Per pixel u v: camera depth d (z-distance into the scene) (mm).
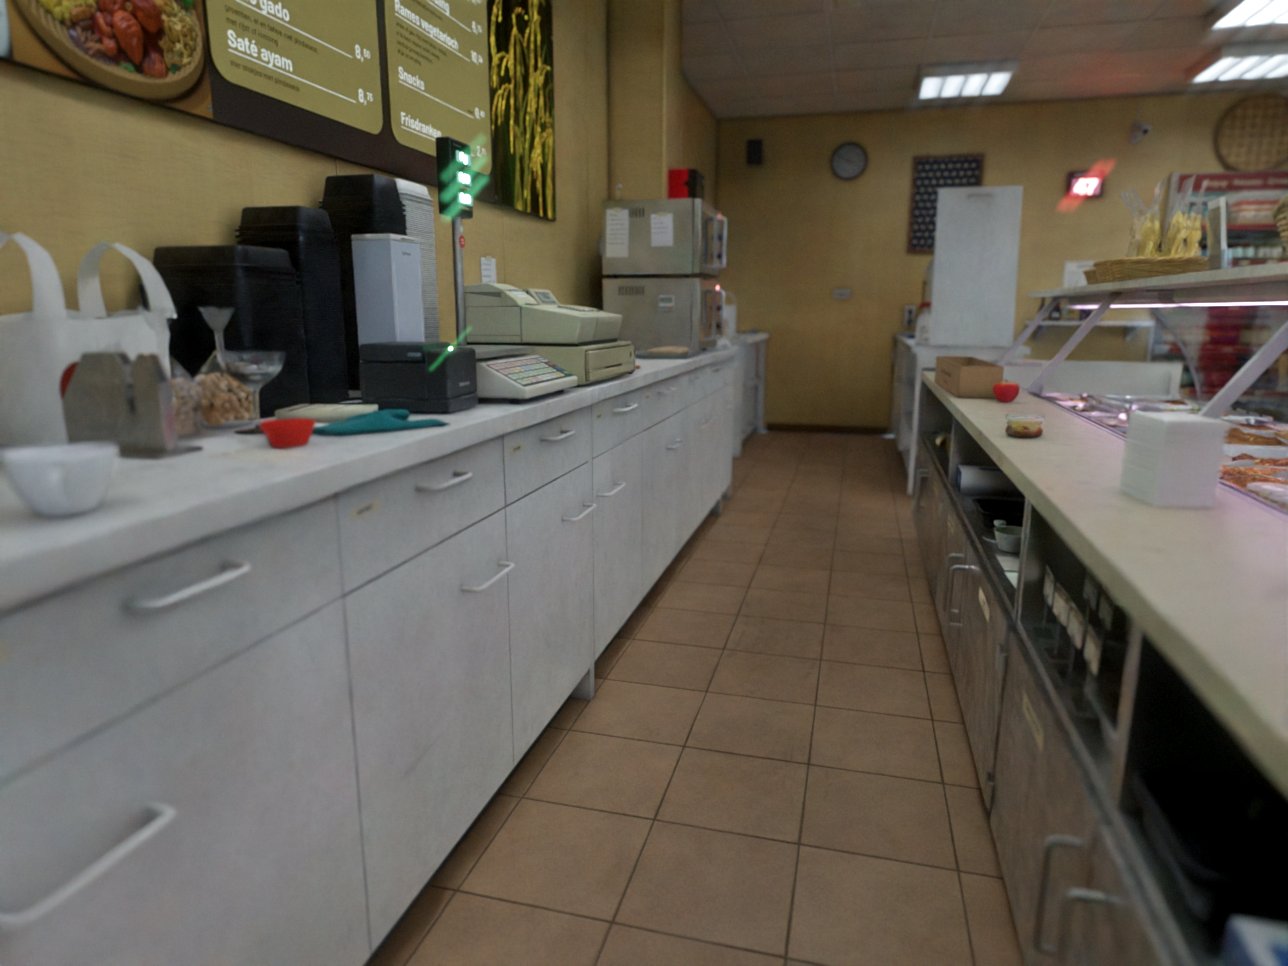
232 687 946
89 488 791
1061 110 6383
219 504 878
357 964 1232
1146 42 5027
